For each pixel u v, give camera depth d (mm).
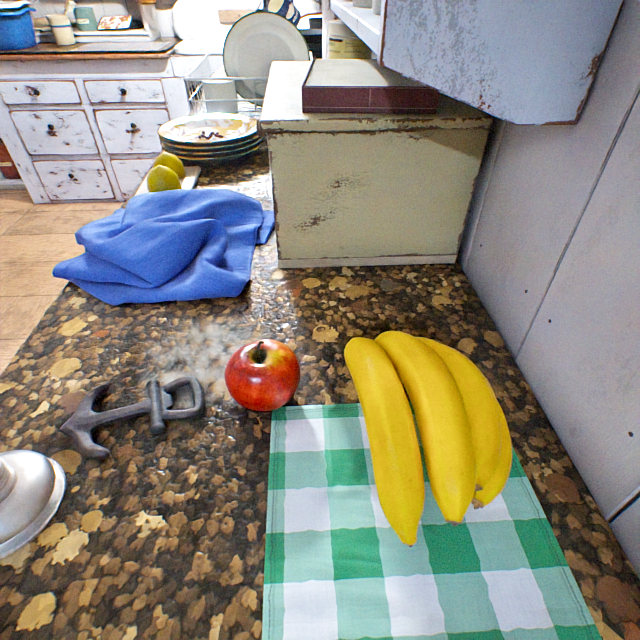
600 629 264
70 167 2675
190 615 269
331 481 339
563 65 308
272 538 305
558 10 286
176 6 2545
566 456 357
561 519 316
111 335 476
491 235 499
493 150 485
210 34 2643
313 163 486
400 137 471
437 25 288
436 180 508
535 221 404
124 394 409
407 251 574
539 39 296
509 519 315
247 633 262
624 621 267
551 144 374
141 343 465
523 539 304
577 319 347
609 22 292
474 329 483
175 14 2567
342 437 370
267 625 264
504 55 302
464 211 538
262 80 1084
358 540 304
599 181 316
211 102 1072
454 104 498
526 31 293
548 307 388
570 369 359
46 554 297
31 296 2031
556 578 285
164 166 742
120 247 537
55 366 439
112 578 285
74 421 371
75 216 2693
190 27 2609
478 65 305
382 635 260
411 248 572
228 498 329
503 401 403
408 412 296
